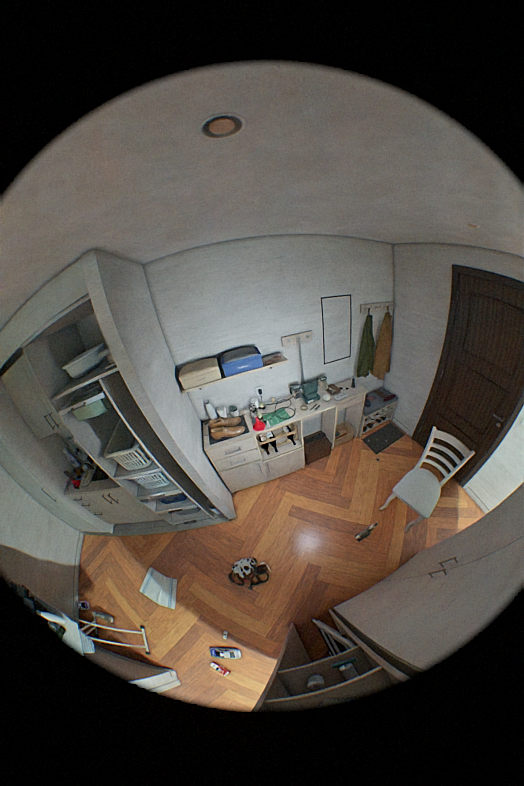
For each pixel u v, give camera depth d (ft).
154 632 1.548
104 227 1.093
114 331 2.080
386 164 0.681
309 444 6.903
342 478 6.267
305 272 4.682
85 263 1.441
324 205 2.047
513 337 1.887
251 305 4.759
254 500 6.156
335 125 0.347
